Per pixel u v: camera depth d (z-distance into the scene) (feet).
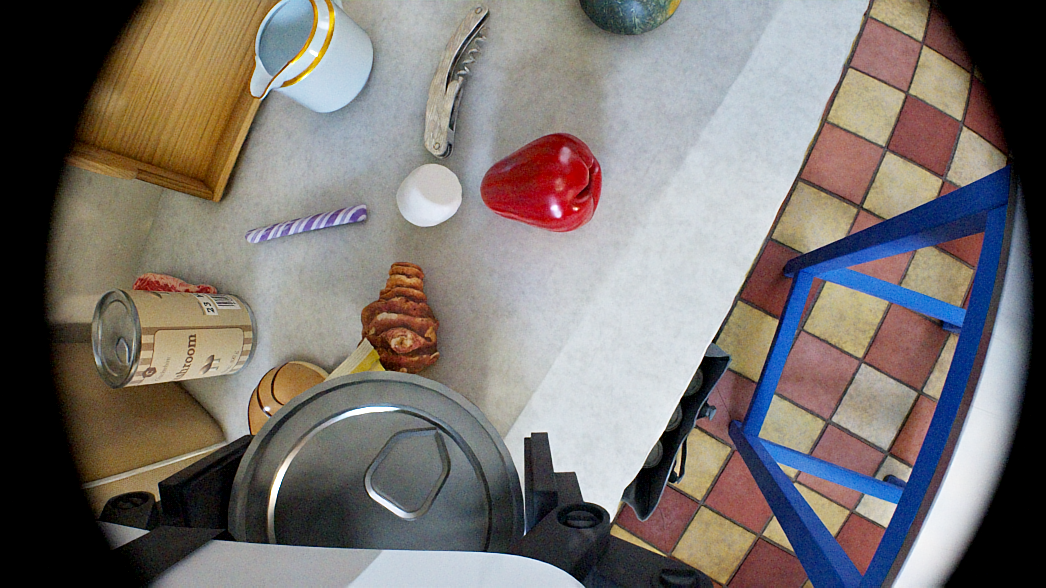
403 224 1.112
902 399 2.881
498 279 1.036
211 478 0.318
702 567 3.215
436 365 1.073
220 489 0.327
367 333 0.940
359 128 1.161
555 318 0.996
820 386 3.047
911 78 2.910
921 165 2.889
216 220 1.306
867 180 2.996
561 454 0.980
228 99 1.242
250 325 1.217
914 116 2.899
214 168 1.256
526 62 1.037
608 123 0.979
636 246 0.953
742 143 0.899
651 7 0.840
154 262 1.395
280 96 1.251
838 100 3.059
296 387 1.041
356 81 1.098
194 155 1.235
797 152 0.869
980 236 2.746
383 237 1.127
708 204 0.915
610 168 0.974
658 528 3.321
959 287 2.788
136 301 0.924
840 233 3.043
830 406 3.022
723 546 3.180
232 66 1.207
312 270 1.186
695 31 0.930
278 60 1.112
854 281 2.623
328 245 1.173
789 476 3.087
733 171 0.903
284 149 1.233
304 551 0.195
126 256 1.374
